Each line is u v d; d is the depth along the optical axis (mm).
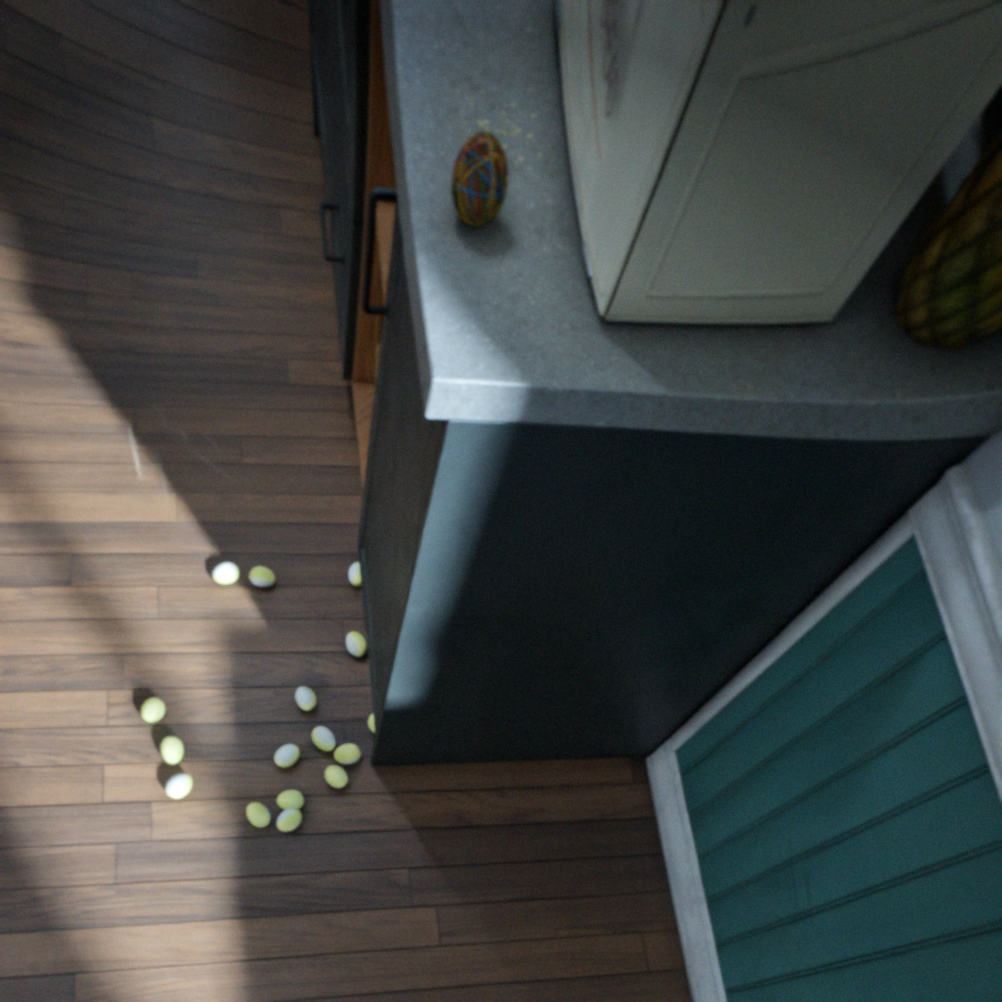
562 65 831
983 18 662
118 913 1445
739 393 775
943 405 818
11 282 1812
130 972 1419
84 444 1721
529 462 839
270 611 1669
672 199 677
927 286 790
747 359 791
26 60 1961
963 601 893
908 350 822
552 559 1006
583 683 1342
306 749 1591
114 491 1698
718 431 815
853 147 687
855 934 1108
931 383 814
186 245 1924
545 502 902
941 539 918
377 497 1322
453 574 1016
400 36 826
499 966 1521
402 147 805
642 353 772
